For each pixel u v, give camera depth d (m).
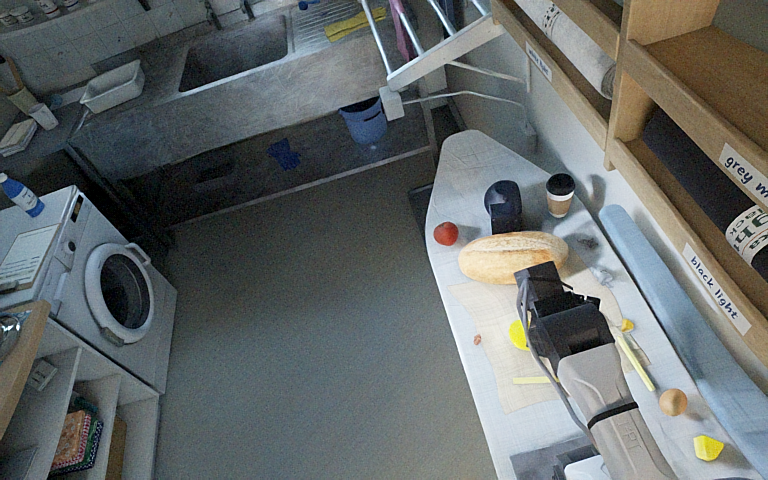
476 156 1.382
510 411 0.912
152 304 2.211
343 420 1.910
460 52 1.330
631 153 0.702
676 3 0.577
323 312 2.267
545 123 1.417
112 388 1.842
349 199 2.721
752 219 0.523
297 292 2.383
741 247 0.537
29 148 2.175
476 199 1.277
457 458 1.714
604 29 0.650
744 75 0.533
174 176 2.946
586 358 0.513
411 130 2.658
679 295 0.821
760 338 0.507
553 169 1.466
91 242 1.965
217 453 1.948
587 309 0.549
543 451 0.844
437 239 1.176
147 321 2.135
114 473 1.818
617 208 0.971
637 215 1.008
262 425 1.980
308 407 1.982
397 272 2.308
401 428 1.833
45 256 1.679
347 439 1.857
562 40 0.865
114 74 2.301
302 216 2.727
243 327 2.328
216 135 2.257
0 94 2.418
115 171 2.304
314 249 2.540
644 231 0.996
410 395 1.907
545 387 0.924
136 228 2.711
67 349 1.707
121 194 2.432
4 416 1.277
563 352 0.523
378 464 1.769
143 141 2.211
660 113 0.655
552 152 1.430
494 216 1.108
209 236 2.814
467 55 2.172
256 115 2.214
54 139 2.162
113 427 1.895
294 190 2.610
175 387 2.203
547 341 0.548
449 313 1.081
